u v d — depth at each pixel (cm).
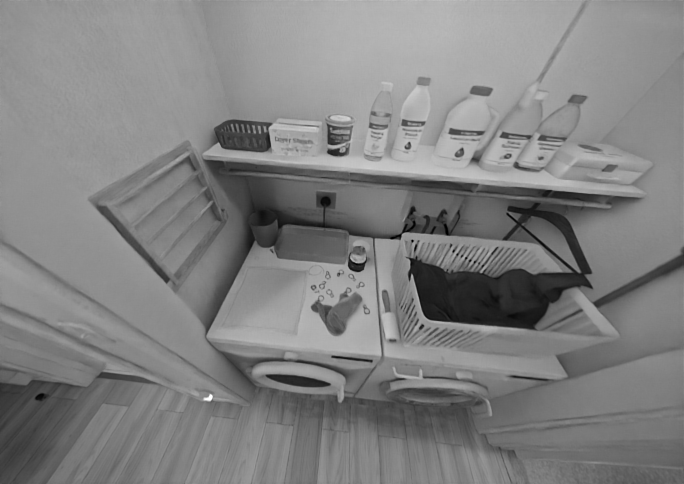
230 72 82.2
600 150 76.8
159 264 58.5
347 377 103.3
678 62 68.9
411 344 76.6
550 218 90.3
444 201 114.3
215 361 87.9
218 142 84.8
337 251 112.2
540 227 110.8
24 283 34.7
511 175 76.8
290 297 91.3
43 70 35.9
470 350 77.1
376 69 77.9
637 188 74.6
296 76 81.4
